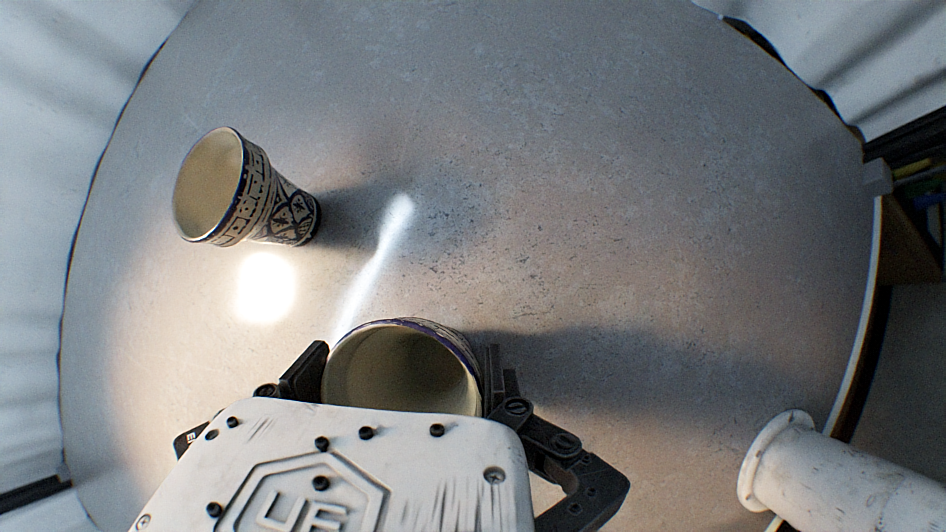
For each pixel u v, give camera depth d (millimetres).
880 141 178
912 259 559
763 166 235
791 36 203
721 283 233
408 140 268
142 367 286
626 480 77
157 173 306
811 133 228
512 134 260
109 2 193
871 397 731
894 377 625
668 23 255
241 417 75
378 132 272
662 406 230
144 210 304
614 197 248
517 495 59
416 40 278
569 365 241
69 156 274
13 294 204
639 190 246
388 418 82
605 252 245
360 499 55
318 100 282
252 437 68
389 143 269
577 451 90
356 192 268
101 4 183
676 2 257
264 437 69
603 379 238
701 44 250
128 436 284
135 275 297
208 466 55
